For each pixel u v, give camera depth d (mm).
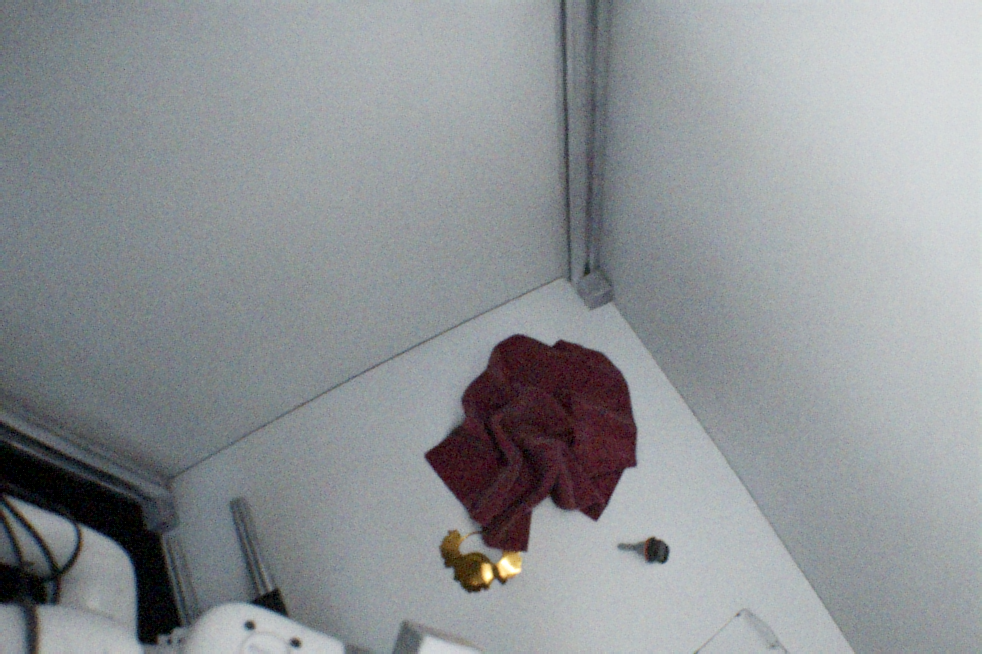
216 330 517
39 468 1541
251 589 602
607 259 718
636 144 498
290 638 242
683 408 710
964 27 177
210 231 420
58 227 317
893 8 202
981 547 321
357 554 626
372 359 721
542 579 617
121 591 341
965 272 250
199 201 389
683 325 611
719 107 364
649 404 712
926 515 367
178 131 329
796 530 586
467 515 649
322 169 440
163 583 1392
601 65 457
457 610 600
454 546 627
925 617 415
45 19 203
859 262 322
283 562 619
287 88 357
